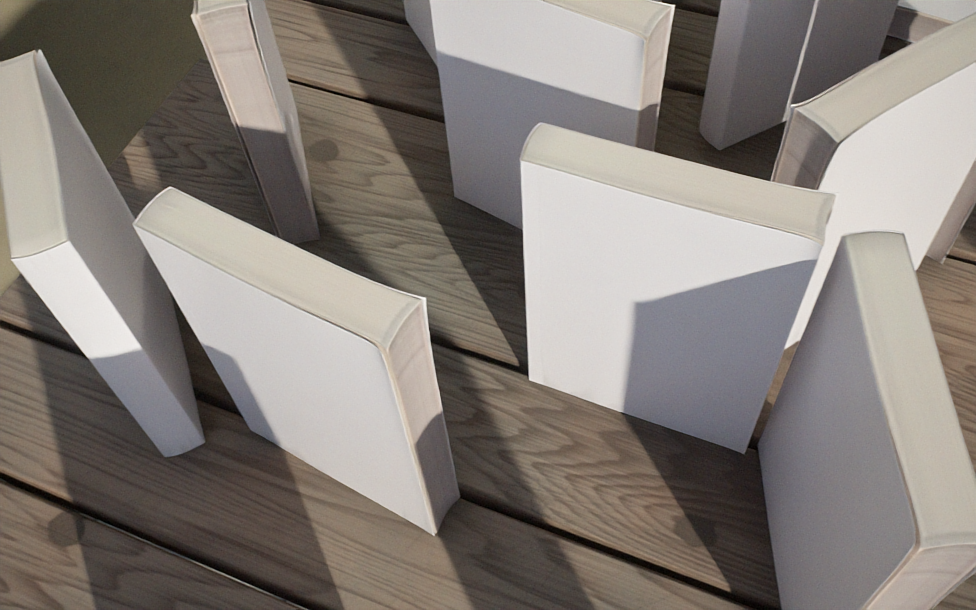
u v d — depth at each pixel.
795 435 0.452
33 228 0.403
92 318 0.437
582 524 0.514
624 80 0.475
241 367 0.472
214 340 0.462
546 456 0.537
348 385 0.408
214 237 0.395
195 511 0.530
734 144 0.660
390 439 0.432
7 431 0.565
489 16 0.496
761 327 0.434
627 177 0.401
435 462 0.470
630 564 0.502
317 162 0.672
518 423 0.550
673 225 0.402
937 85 0.423
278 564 0.511
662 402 0.523
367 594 0.499
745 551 0.501
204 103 0.711
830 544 0.399
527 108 0.533
